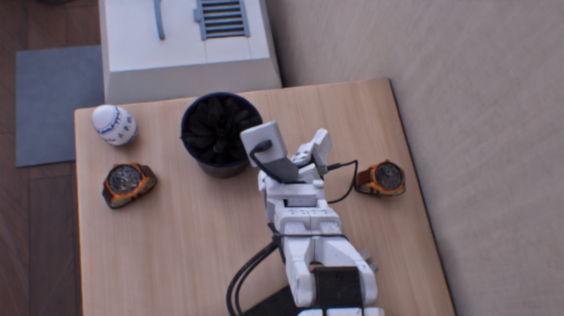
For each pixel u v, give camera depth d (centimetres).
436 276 57.1
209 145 51.1
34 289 129.6
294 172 44.8
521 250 42.4
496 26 41.7
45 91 149.1
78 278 132.1
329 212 38.1
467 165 49.4
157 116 59.6
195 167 57.9
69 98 149.3
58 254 133.5
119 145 55.8
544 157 37.9
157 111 59.8
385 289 55.8
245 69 119.6
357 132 62.4
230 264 54.5
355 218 58.3
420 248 58.1
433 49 53.2
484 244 48.2
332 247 33.1
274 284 54.3
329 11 90.6
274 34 154.9
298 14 116.8
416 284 56.4
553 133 36.6
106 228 54.1
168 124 59.4
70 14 160.4
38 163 141.0
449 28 49.3
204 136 50.4
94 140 57.5
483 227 48.0
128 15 117.2
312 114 62.5
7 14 157.4
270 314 49.7
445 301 56.2
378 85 65.4
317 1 98.1
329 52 94.4
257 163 39.7
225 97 53.5
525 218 41.3
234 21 120.3
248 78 122.2
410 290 56.1
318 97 63.5
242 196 57.4
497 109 43.1
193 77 118.0
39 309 128.1
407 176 61.2
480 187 47.6
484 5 42.9
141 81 115.6
